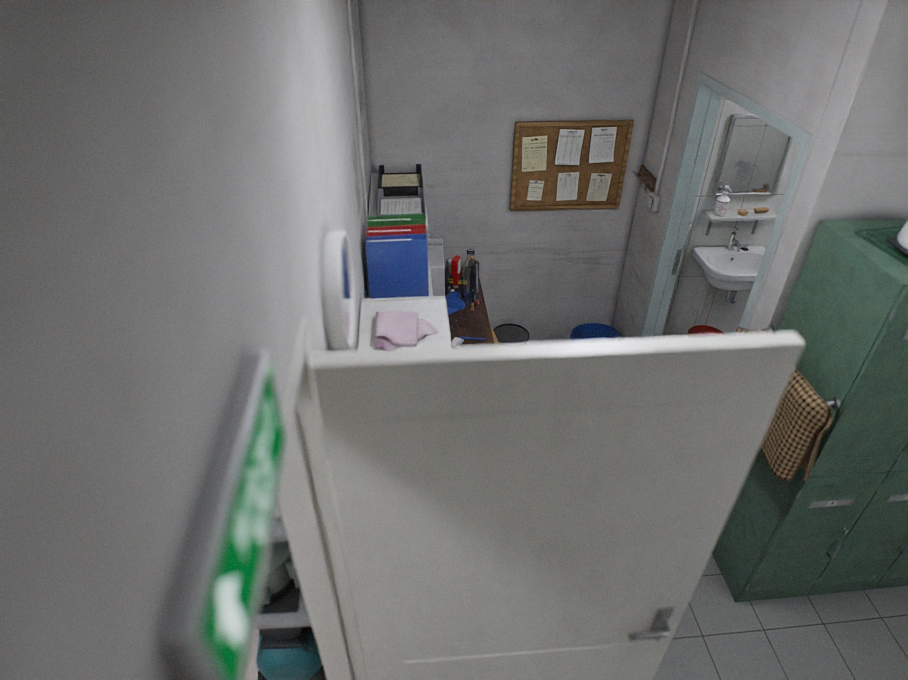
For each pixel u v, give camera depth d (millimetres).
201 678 482
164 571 466
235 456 595
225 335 652
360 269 2490
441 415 1183
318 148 1419
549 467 1294
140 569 426
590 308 4278
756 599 2860
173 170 522
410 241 2515
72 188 360
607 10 3132
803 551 2604
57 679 320
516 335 4287
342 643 1755
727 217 3784
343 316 1387
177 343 516
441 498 1330
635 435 1254
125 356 420
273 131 934
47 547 319
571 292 4185
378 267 2578
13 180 304
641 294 3782
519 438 1234
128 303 428
